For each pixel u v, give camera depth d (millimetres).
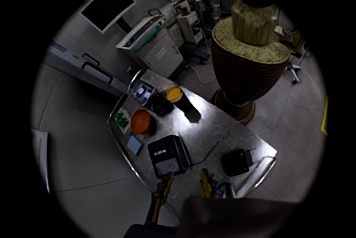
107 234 133
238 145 326
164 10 840
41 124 197
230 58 290
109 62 1055
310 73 690
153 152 359
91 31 627
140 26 779
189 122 415
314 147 560
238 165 306
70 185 177
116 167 432
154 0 821
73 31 468
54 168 162
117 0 465
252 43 231
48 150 178
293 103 816
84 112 564
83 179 239
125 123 494
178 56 1247
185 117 427
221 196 98
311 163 536
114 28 803
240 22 192
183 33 1219
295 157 684
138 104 499
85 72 361
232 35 273
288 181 648
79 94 668
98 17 477
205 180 140
